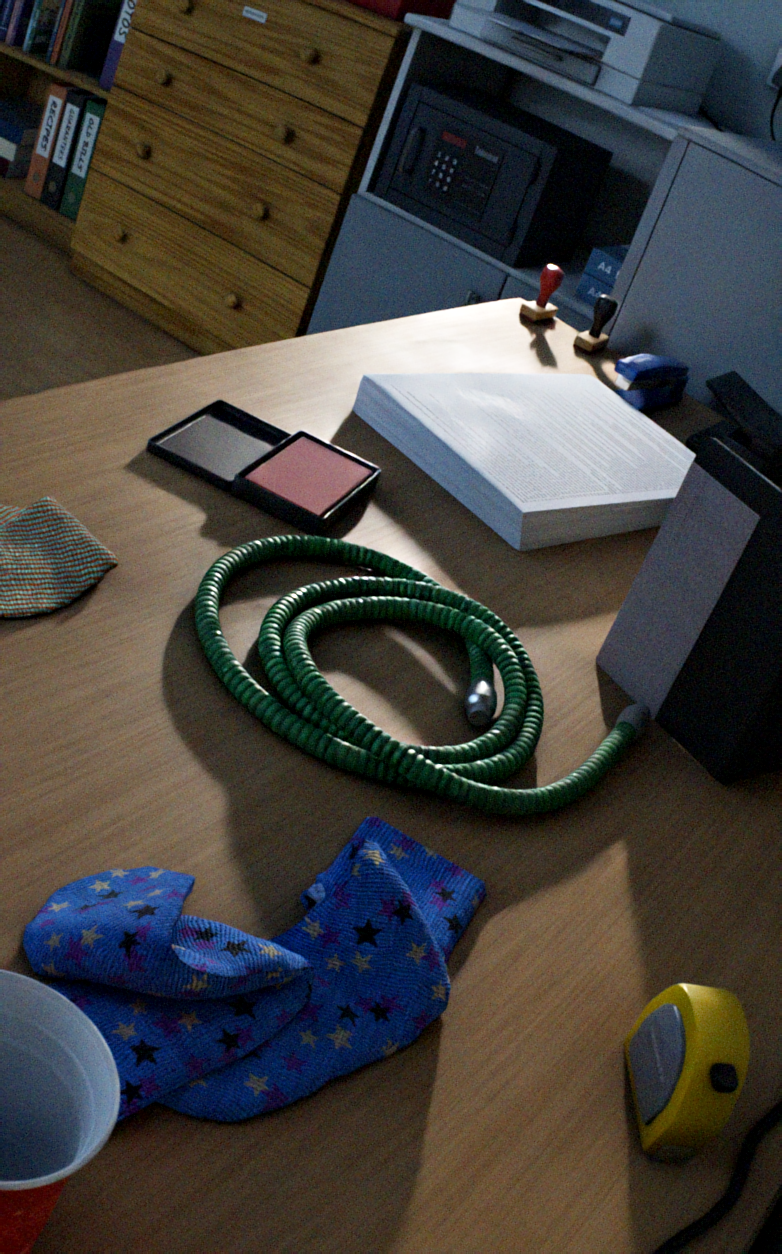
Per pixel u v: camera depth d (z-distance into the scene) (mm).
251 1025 505
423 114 2368
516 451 1034
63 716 651
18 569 730
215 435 953
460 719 762
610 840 712
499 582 914
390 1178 482
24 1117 401
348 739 697
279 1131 486
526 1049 564
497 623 813
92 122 3025
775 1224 586
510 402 1120
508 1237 473
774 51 2329
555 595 925
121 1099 462
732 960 657
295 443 958
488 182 2329
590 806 732
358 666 774
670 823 742
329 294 2590
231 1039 497
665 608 813
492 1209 483
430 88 2355
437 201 2408
